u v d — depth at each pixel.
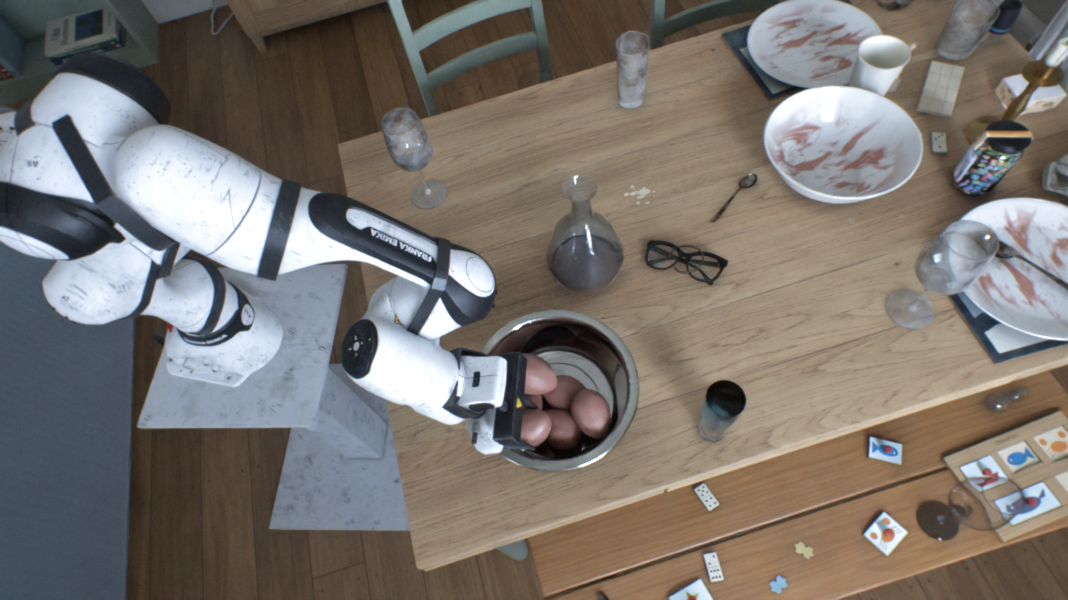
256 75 2.695
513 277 1.199
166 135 0.617
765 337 1.087
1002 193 1.167
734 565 1.203
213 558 1.769
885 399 1.016
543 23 1.687
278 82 2.660
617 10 2.636
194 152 0.626
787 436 1.005
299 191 0.693
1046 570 1.540
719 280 1.148
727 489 1.268
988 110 1.257
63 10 2.760
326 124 2.514
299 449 1.877
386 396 0.780
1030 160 1.193
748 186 1.231
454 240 1.255
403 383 0.767
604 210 1.248
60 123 0.616
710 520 1.245
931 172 1.205
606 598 1.196
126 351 1.986
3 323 1.551
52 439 1.589
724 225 1.201
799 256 1.153
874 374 1.037
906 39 1.368
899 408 1.007
